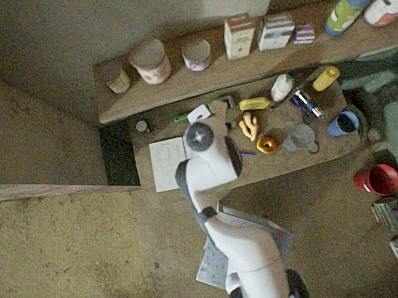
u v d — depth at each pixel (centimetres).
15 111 63.4
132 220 192.0
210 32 64.6
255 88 109.8
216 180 50.0
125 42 61.5
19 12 44.0
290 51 61.3
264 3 59.3
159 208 190.6
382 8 55.5
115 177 127.1
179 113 111.7
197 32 65.1
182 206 189.0
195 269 180.2
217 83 61.9
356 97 181.2
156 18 55.7
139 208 192.3
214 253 113.9
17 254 197.7
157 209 190.7
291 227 177.7
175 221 187.7
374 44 59.2
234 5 57.7
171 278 180.9
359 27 60.4
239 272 43.9
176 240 185.3
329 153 101.7
